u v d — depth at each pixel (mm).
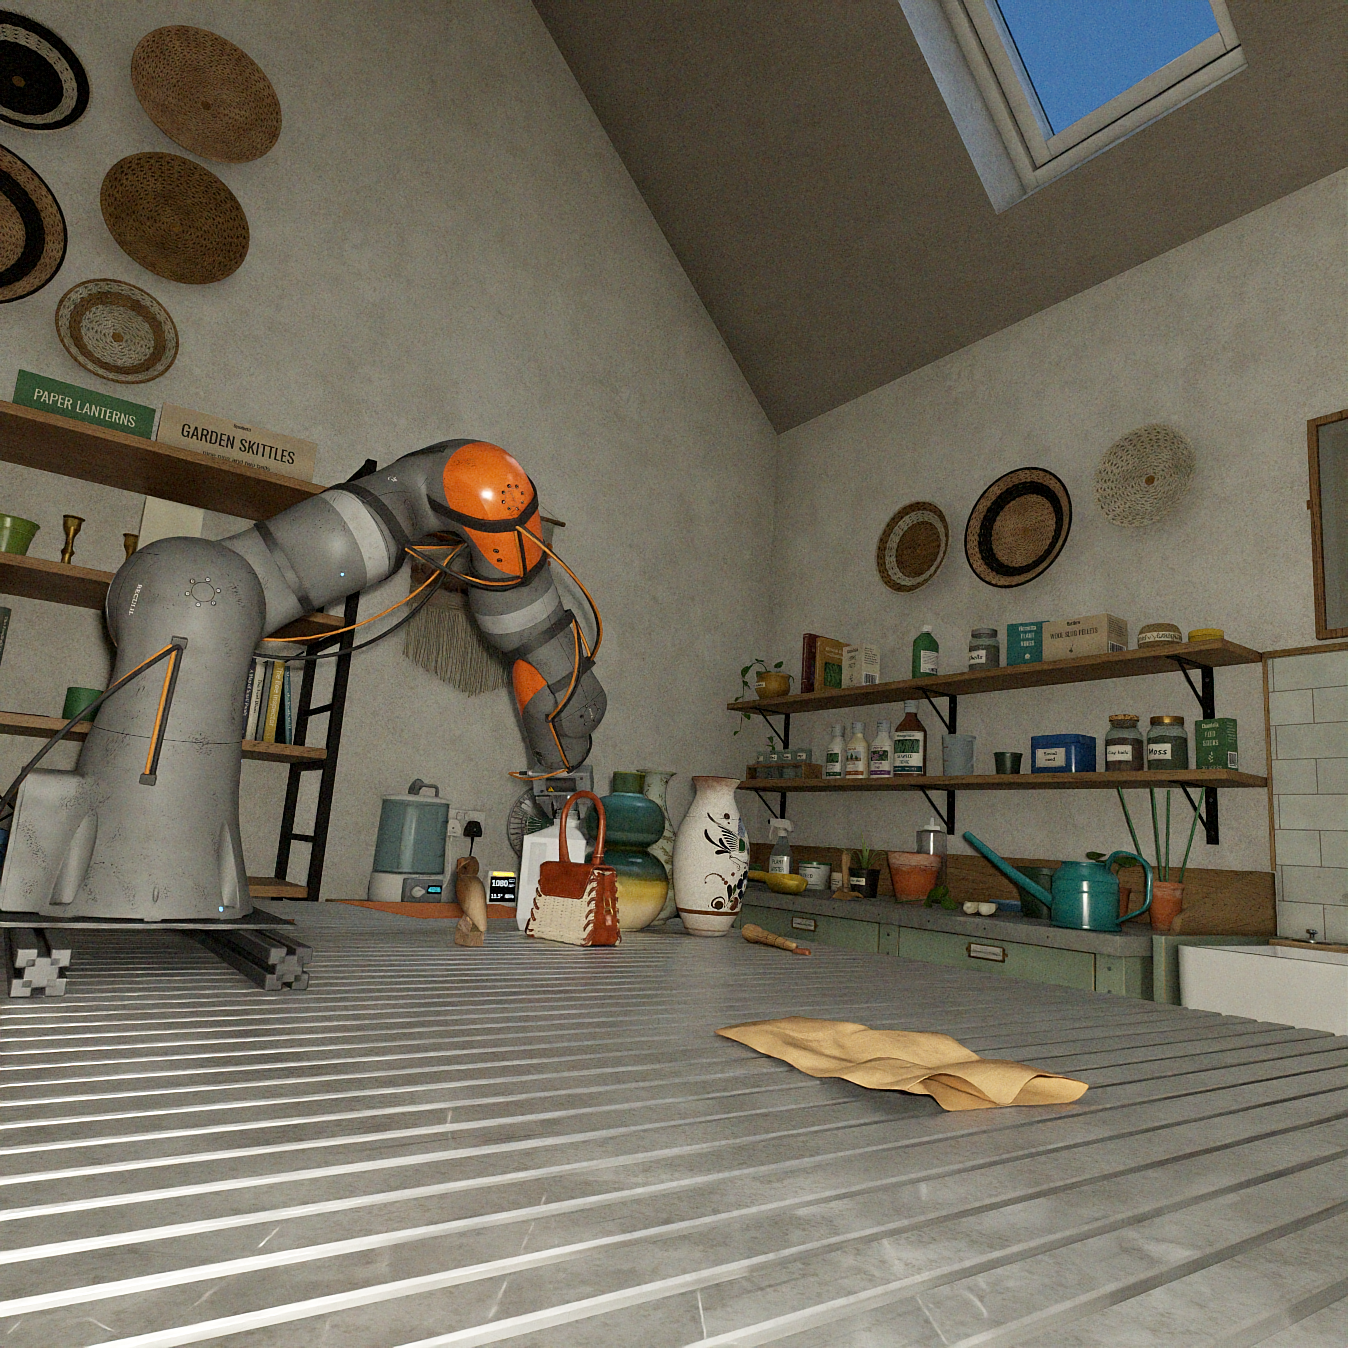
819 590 3354
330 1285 333
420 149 2934
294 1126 503
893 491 3133
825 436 3462
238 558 1122
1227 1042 987
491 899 2467
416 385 2844
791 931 2353
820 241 3080
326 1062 649
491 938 1485
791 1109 615
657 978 1163
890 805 2926
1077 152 2630
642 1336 314
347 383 2721
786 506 3583
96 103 2416
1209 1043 973
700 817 1785
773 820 3168
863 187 2878
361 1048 689
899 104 2667
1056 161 2677
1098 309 2600
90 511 2313
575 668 1492
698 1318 328
